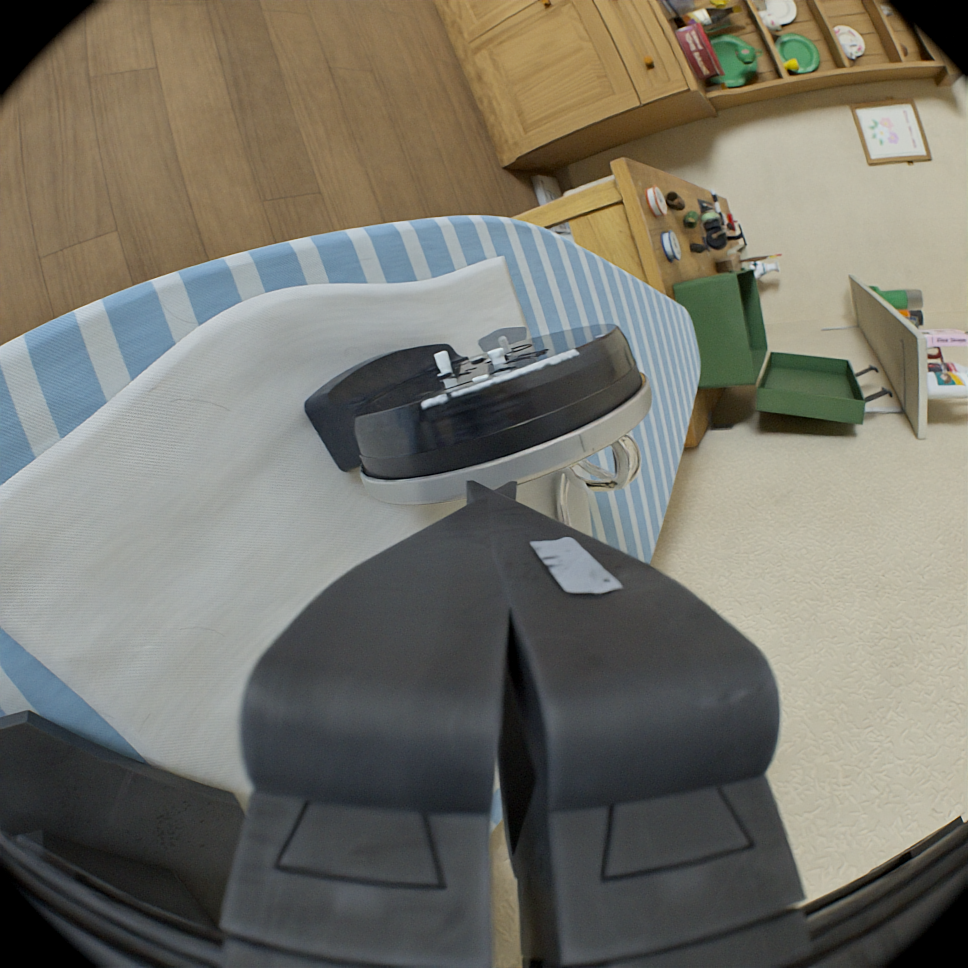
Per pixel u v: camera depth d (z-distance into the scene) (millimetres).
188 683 125
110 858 79
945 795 168
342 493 178
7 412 82
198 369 131
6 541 81
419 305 205
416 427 113
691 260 873
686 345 534
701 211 1016
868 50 740
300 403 162
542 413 109
